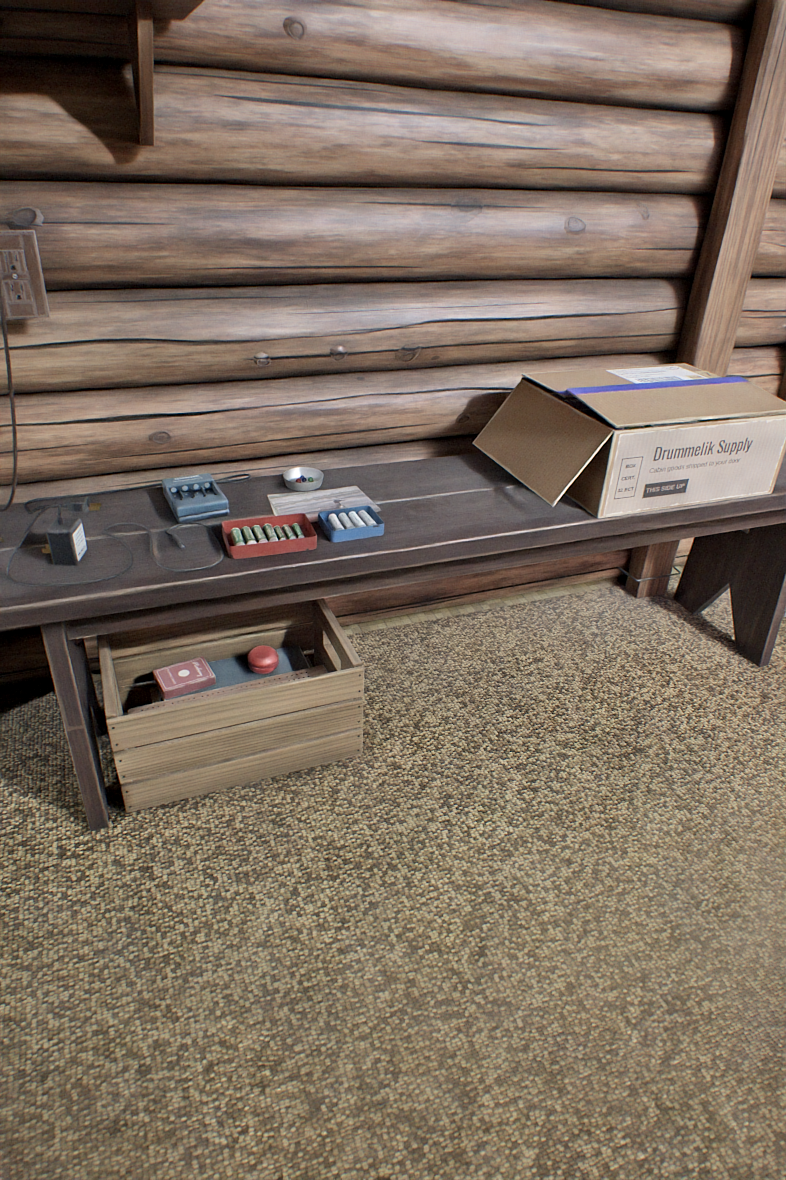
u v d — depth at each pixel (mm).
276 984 951
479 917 1047
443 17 1099
